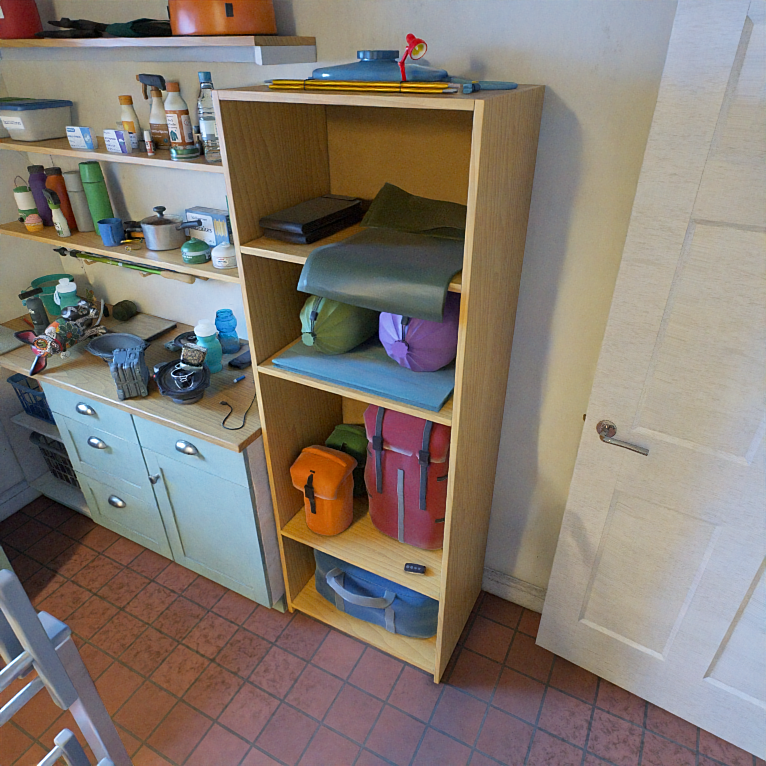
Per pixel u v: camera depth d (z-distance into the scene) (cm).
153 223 187.8
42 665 58.2
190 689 187.6
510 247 135.3
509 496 194.0
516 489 191.1
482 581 218.3
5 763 168.6
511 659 196.0
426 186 152.5
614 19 118.7
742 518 137.4
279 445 176.0
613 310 131.7
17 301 238.8
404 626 191.6
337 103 108.9
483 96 101.7
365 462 195.0
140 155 168.4
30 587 223.3
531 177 137.1
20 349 212.6
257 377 158.0
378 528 186.5
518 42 128.9
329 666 194.2
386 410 161.1
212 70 169.8
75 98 201.4
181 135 167.7
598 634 181.1
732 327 119.8
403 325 133.7
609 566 166.8
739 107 103.2
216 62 167.9
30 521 254.3
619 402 141.2
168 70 177.2
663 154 112.3
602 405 144.2
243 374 195.4
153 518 211.7
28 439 253.2
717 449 134.0
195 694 186.1
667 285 122.8
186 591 221.2
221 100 121.8
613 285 144.4
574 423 168.7
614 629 177.4
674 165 112.1
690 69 104.0
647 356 132.2
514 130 115.6
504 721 178.1
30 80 207.7
